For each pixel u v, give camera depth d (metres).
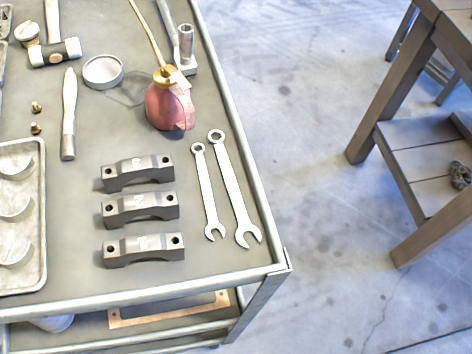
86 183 0.617
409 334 1.208
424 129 1.289
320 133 1.657
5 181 0.621
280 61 1.895
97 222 0.581
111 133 0.666
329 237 1.410
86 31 0.813
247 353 1.219
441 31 0.874
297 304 1.291
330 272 1.342
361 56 1.903
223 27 2.046
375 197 1.485
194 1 0.824
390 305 1.264
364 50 1.927
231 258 0.543
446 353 1.164
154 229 0.571
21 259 0.529
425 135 1.276
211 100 0.694
